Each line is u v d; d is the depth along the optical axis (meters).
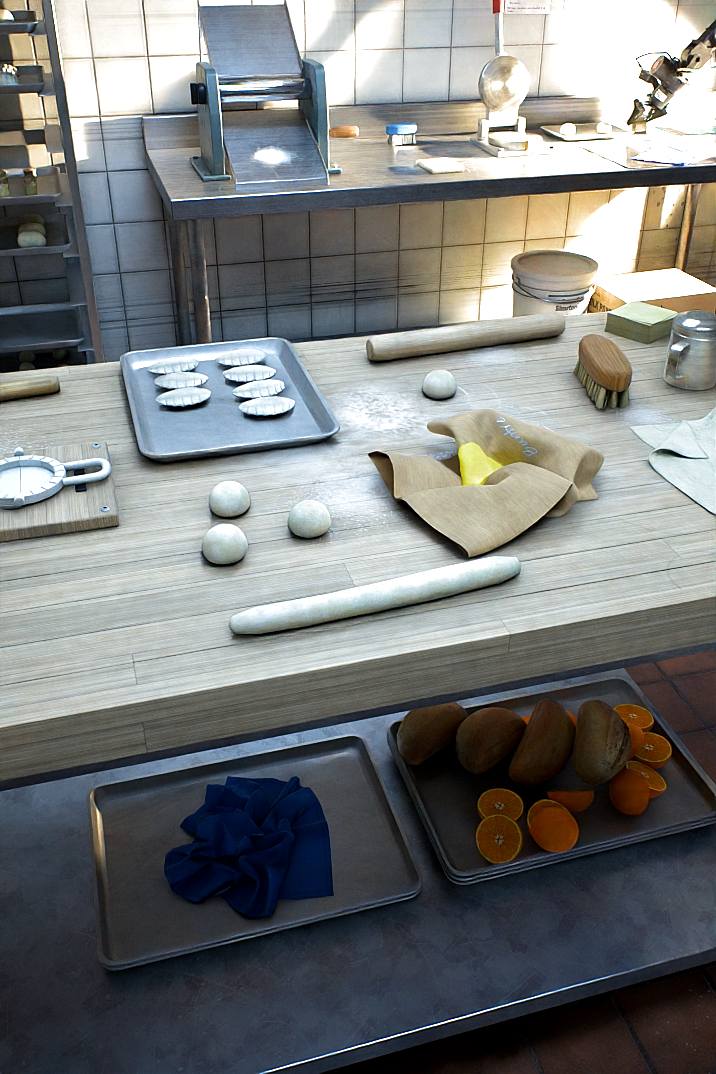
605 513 1.107
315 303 3.331
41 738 0.833
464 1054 1.467
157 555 1.031
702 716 2.081
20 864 1.507
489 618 0.943
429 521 1.060
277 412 1.295
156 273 3.130
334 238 3.234
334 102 3.015
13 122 2.800
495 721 1.606
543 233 3.433
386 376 1.425
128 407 1.333
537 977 1.353
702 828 1.573
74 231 2.844
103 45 2.764
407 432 1.274
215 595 0.972
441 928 1.417
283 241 3.192
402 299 3.412
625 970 1.363
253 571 1.008
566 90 3.197
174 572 1.005
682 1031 1.499
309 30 2.892
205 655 0.895
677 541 1.059
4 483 1.115
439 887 1.476
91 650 0.900
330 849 1.519
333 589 0.982
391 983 1.345
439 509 1.064
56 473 1.116
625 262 3.582
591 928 1.418
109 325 3.174
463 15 2.990
